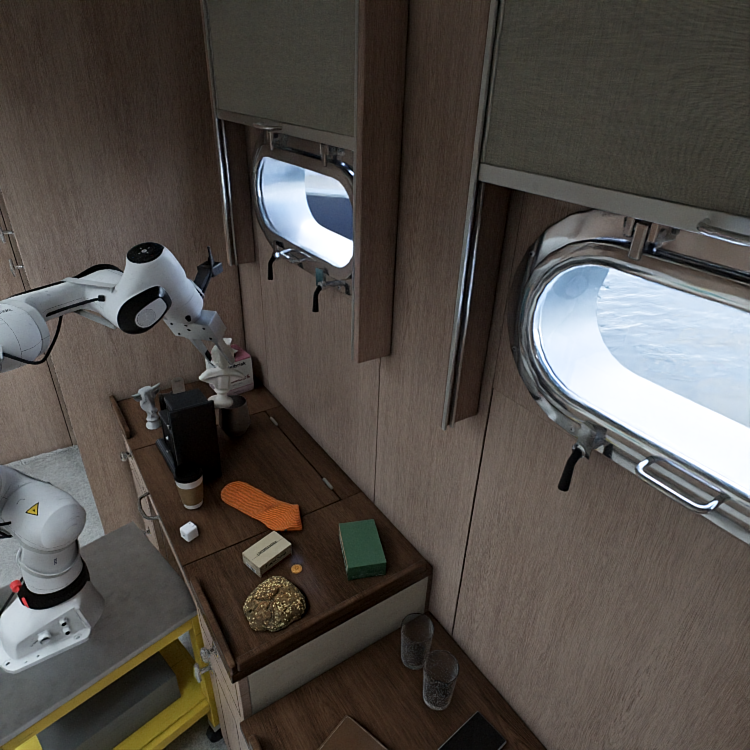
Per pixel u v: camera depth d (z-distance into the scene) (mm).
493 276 789
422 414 1062
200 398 1345
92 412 1684
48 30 1239
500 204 734
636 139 506
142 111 1411
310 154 1158
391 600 1136
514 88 605
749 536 578
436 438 1042
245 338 1873
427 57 806
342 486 1393
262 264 1567
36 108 1287
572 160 567
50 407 2580
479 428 925
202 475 1280
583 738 903
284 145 1248
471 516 1015
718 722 677
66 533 1024
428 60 806
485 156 665
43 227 1399
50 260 1441
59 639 1179
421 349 1009
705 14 435
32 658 1145
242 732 1007
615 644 789
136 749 1331
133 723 1348
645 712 774
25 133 1296
